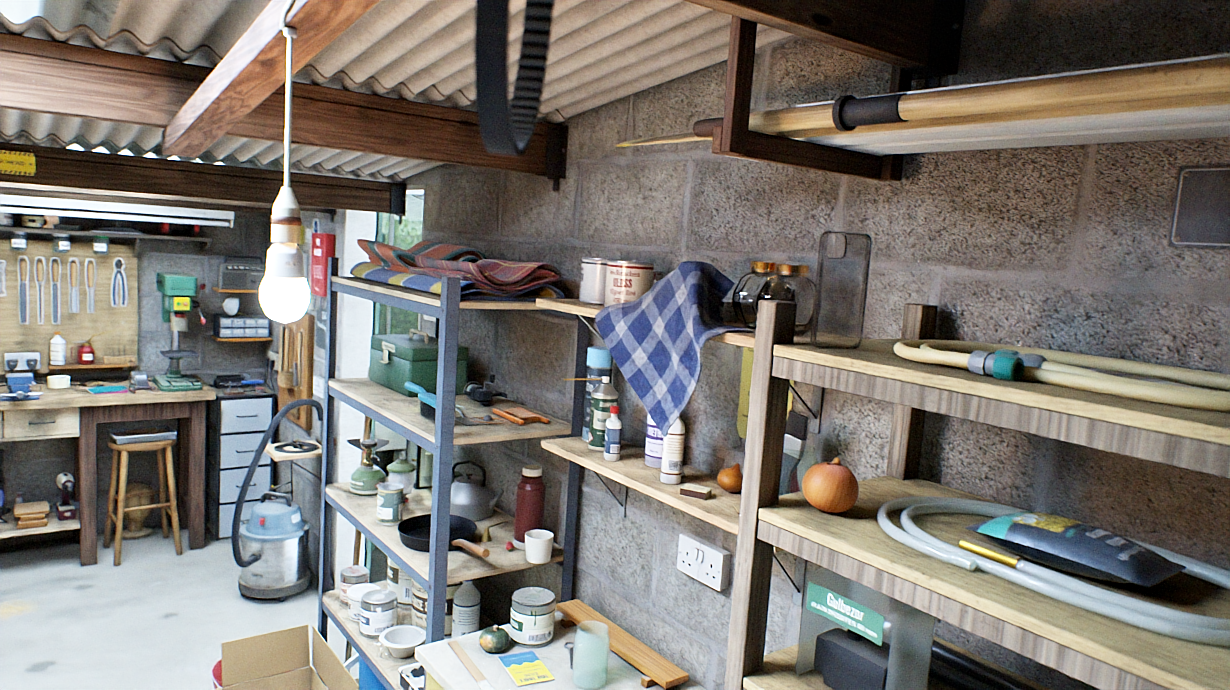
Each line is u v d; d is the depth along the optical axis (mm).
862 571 1066
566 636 2135
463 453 2923
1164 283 1161
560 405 2416
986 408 929
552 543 2261
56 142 2644
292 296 1088
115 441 4256
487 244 2757
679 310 1626
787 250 1715
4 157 2539
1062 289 1273
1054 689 1292
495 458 2733
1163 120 959
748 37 1206
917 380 998
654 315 1678
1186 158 1138
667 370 1656
